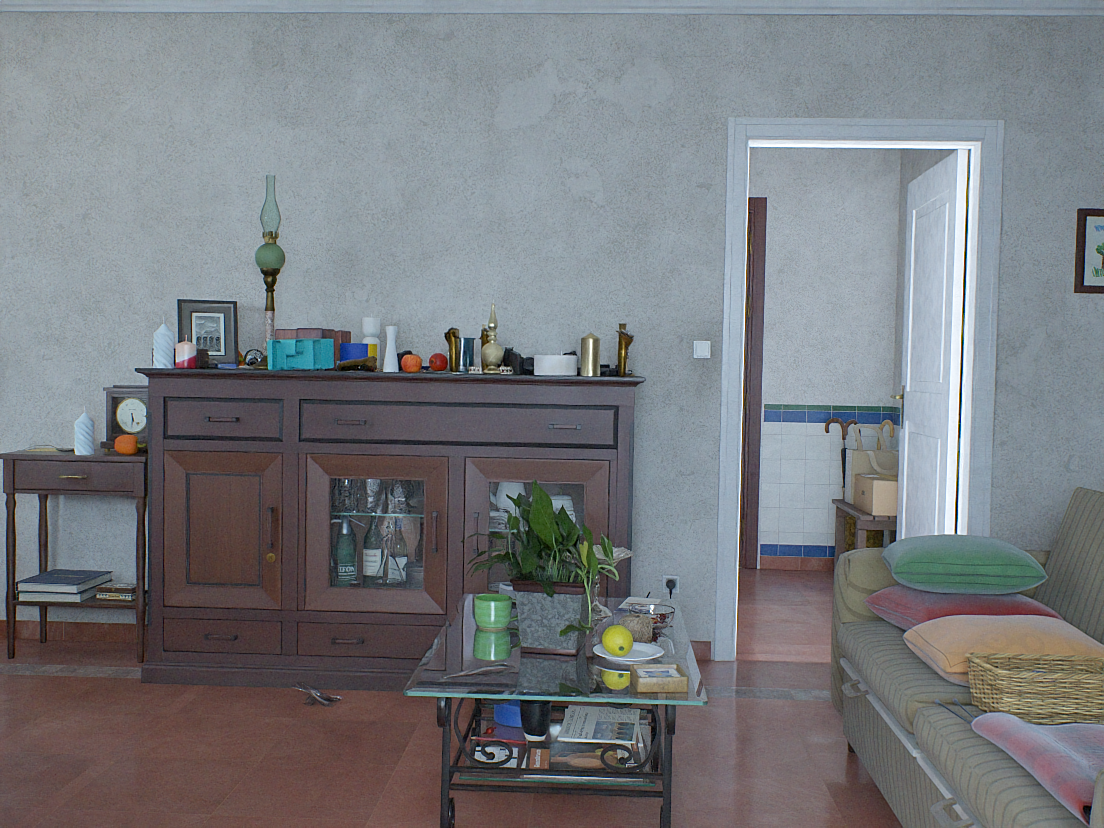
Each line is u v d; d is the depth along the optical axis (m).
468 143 4.497
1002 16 4.373
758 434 6.583
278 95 4.525
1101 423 4.424
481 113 4.489
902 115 4.409
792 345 6.566
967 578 2.889
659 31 4.440
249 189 4.548
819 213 6.524
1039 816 1.861
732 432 4.486
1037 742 1.980
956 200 4.545
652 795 2.651
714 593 4.529
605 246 4.488
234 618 4.056
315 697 3.863
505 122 4.486
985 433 4.437
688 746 3.497
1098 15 4.350
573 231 4.492
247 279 4.565
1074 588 3.035
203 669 4.055
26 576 4.666
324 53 4.509
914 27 4.391
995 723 2.121
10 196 4.597
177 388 4.029
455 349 4.121
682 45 4.438
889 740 2.801
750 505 6.604
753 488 6.598
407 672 4.028
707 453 4.505
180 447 4.038
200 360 4.116
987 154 4.389
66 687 3.997
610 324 4.501
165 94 4.547
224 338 4.397
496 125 4.488
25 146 4.585
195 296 4.578
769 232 6.543
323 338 4.206
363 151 4.519
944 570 2.899
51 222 4.594
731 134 4.428
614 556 3.276
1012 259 4.413
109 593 4.378
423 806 2.986
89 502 4.639
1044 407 4.432
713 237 4.466
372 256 4.536
